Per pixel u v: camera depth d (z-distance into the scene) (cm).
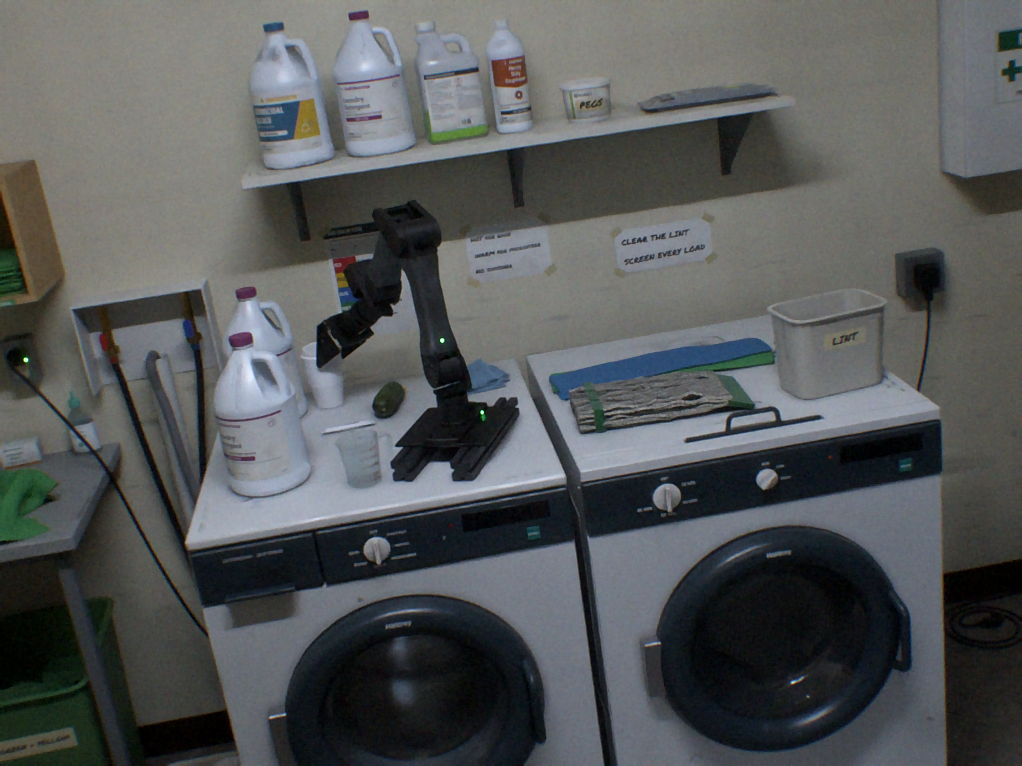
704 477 217.4
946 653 311.7
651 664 225.3
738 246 292.9
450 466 216.0
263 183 247.1
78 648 289.7
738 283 295.9
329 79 267.6
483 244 283.9
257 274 278.9
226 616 213.5
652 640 225.1
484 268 285.8
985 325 308.7
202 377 280.1
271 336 250.6
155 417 286.1
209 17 260.2
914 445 221.1
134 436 286.9
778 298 298.5
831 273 298.4
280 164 252.5
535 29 270.4
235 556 209.5
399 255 220.7
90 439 278.9
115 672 280.9
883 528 226.5
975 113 276.0
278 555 210.6
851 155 289.7
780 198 290.6
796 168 288.8
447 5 266.2
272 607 214.2
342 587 214.9
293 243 277.8
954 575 330.6
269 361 217.6
